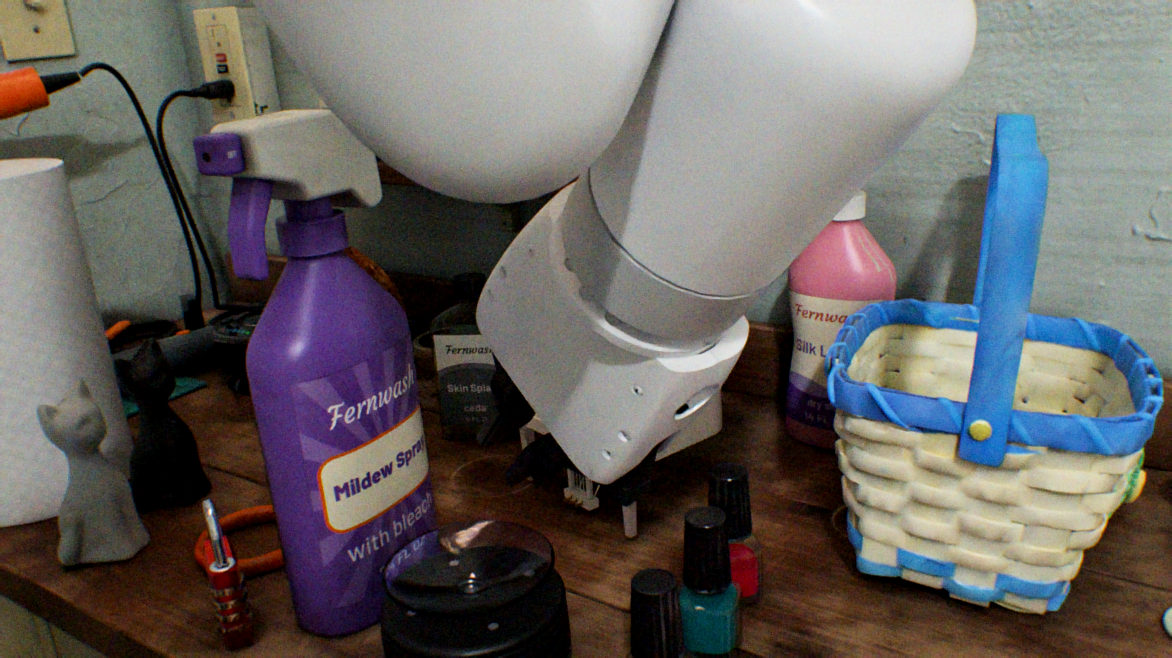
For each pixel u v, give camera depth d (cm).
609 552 57.6
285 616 53.7
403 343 51.6
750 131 24.7
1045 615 49.2
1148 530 55.8
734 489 49.8
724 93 24.5
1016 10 60.0
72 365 65.7
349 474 49.1
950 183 65.5
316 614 50.9
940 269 67.7
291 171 45.1
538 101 19.9
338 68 20.3
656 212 28.3
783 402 76.3
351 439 48.8
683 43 25.2
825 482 63.7
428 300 96.2
